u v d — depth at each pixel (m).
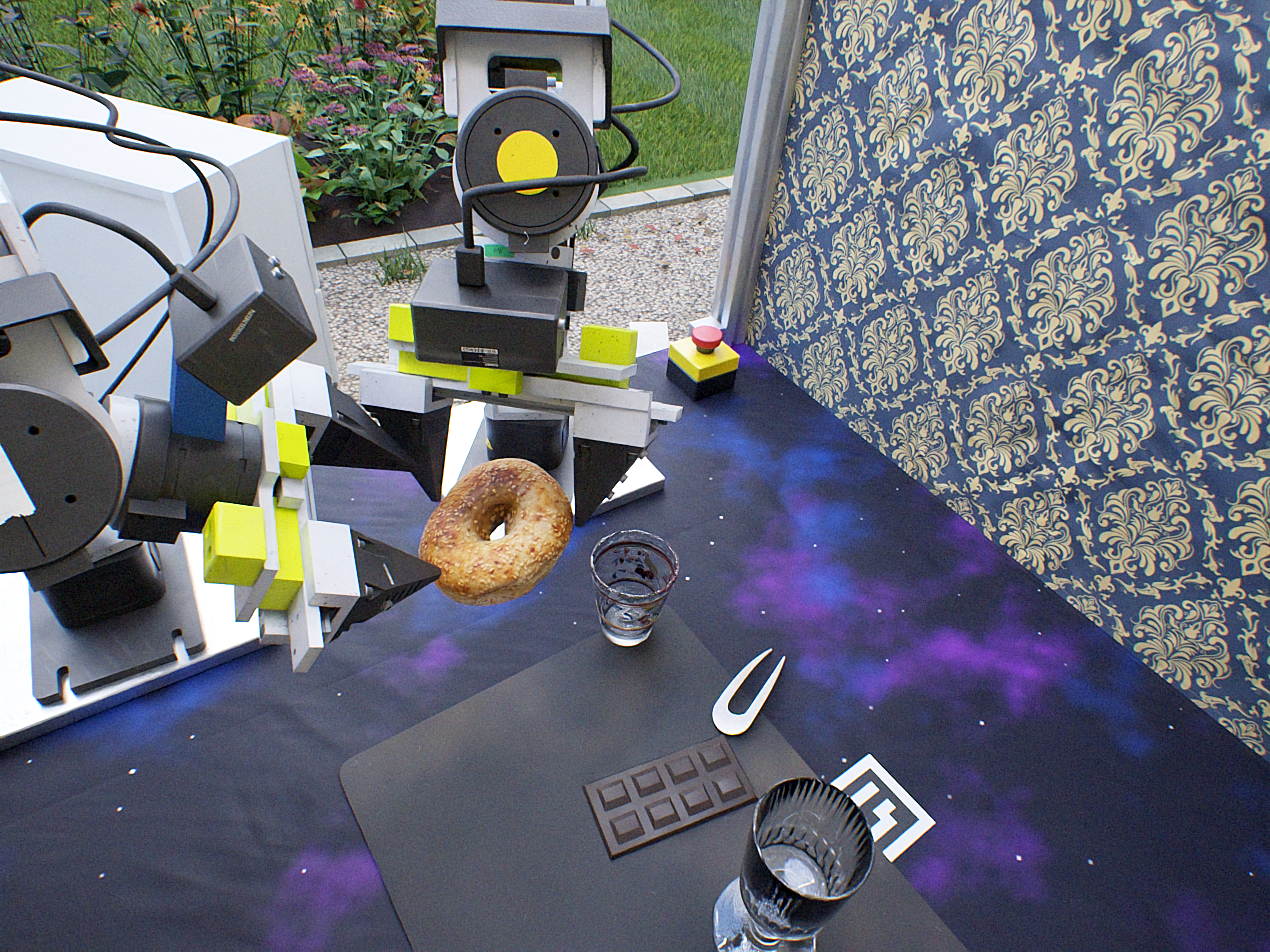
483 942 0.562
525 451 0.880
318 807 0.627
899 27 0.801
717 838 0.629
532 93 0.341
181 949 0.548
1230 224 0.617
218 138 1.760
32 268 0.289
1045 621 0.827
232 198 0.421
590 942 0.567
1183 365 0.678
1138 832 0.665
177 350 0.322
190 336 0.323
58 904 0.562
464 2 0.366
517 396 0.464
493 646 0.750
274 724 0.675
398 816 0.622
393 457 0.473
